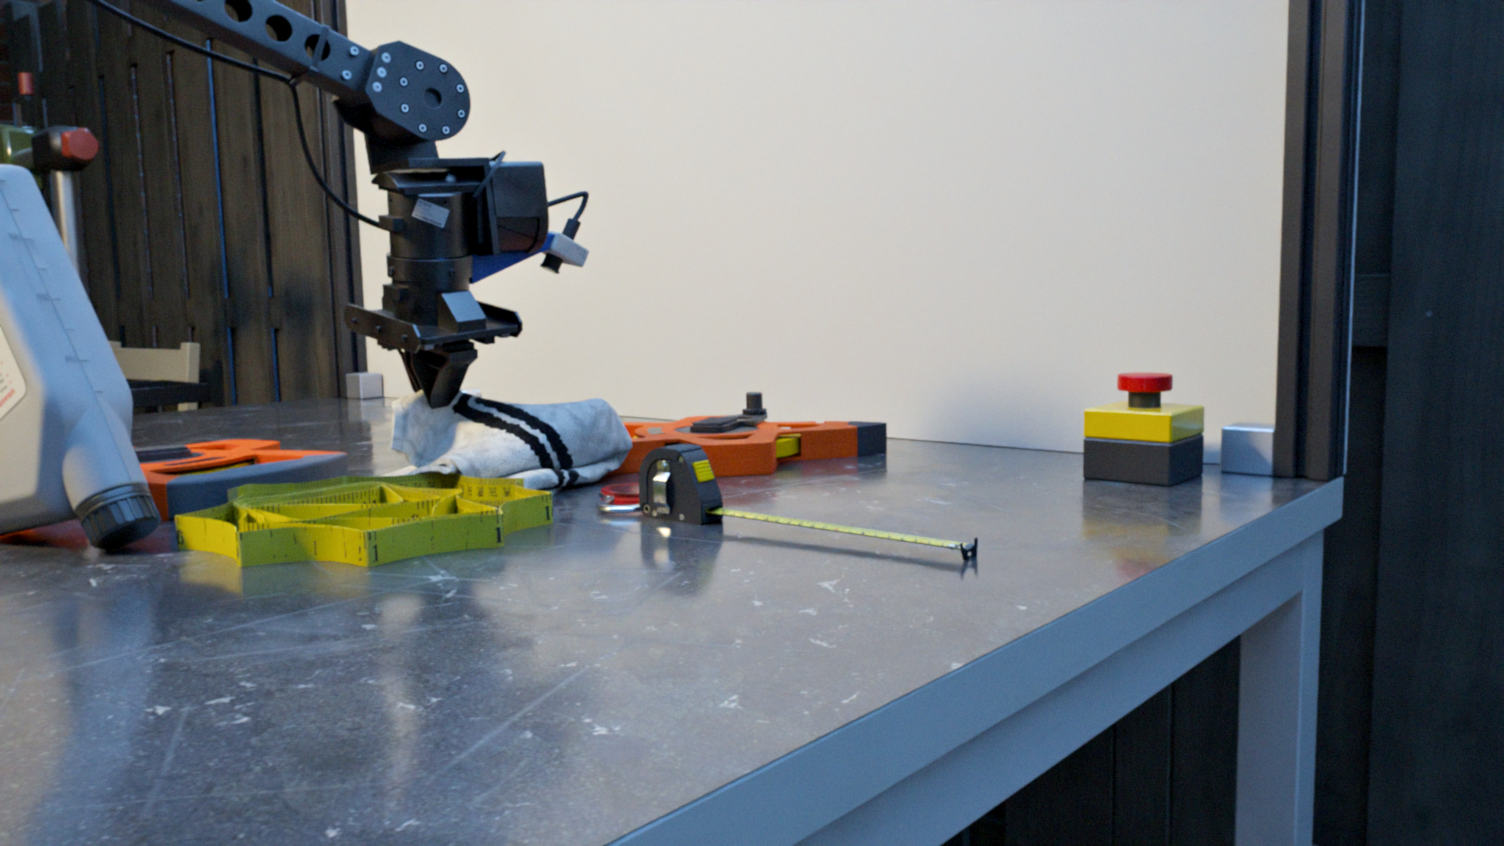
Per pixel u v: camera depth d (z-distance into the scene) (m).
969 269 1.082
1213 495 0.818
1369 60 1.136
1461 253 1.071
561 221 1.442
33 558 0.695
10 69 3.559
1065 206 1.015
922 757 0.447
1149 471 0.863
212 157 2.743
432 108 0.840
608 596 0.582
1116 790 1.355
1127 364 0.993
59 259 0.749
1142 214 0.972
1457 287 1.076
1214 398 0.949
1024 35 1.023
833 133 1.165
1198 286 0.948
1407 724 1.142
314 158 2.414
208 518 0.734
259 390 2.683
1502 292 1.053
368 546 0.654
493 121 1.508
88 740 0.406
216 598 0.594
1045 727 0.549
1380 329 1.137
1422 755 1.135
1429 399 1.100
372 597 0.590
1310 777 0.909
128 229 3.087
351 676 0.468
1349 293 0.872
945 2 1.070
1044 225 1.029
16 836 0.334
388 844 0.324
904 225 1.123
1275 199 0.903
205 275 2.809
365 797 0.355
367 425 1.366
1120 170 0.980
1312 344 0.868
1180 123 0.944
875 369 1.162
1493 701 1.090
